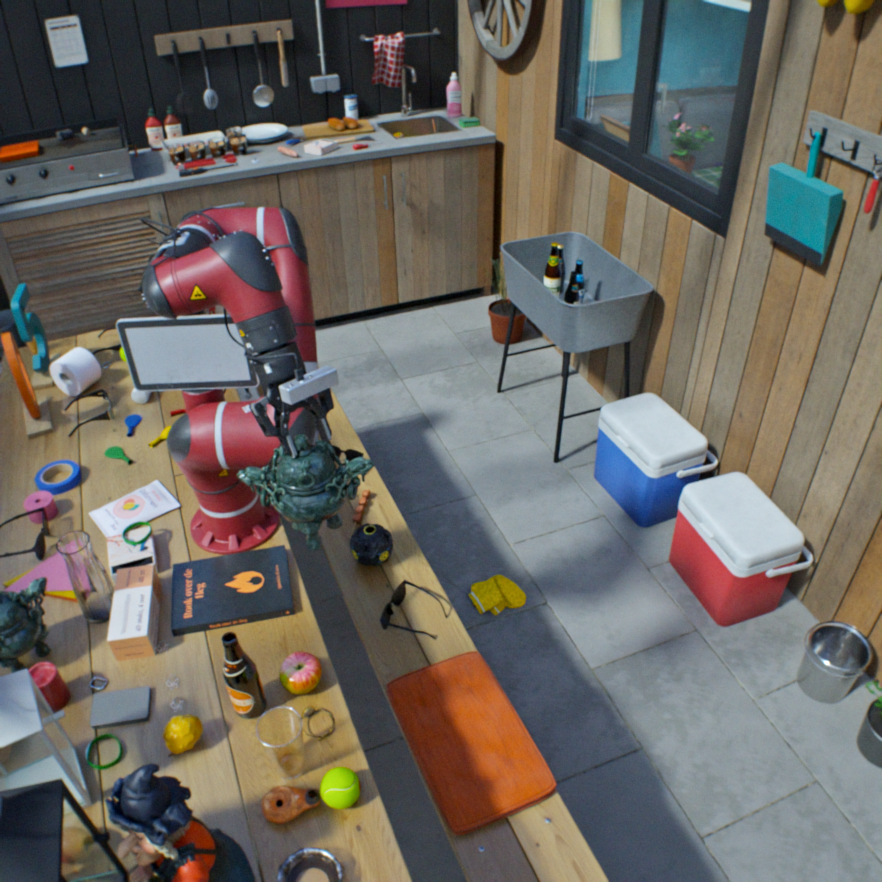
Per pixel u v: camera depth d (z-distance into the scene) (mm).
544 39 3216
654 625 2545
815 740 2194
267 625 1589
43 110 3461
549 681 2383
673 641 2492
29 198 3251
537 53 3301
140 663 1513
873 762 2115
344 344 3970
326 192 3644
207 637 1569
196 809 1277
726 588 2430
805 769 2124
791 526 2409
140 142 3722
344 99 3979
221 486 1668
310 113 3956
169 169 3470
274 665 1511
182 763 1344
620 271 3034
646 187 2847
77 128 3491
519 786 1586
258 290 1142
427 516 2968
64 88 3442
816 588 2510
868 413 2129
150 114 3603
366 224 3818
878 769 2111
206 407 1528
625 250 3082
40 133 3438
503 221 4082
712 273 2619
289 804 1254
